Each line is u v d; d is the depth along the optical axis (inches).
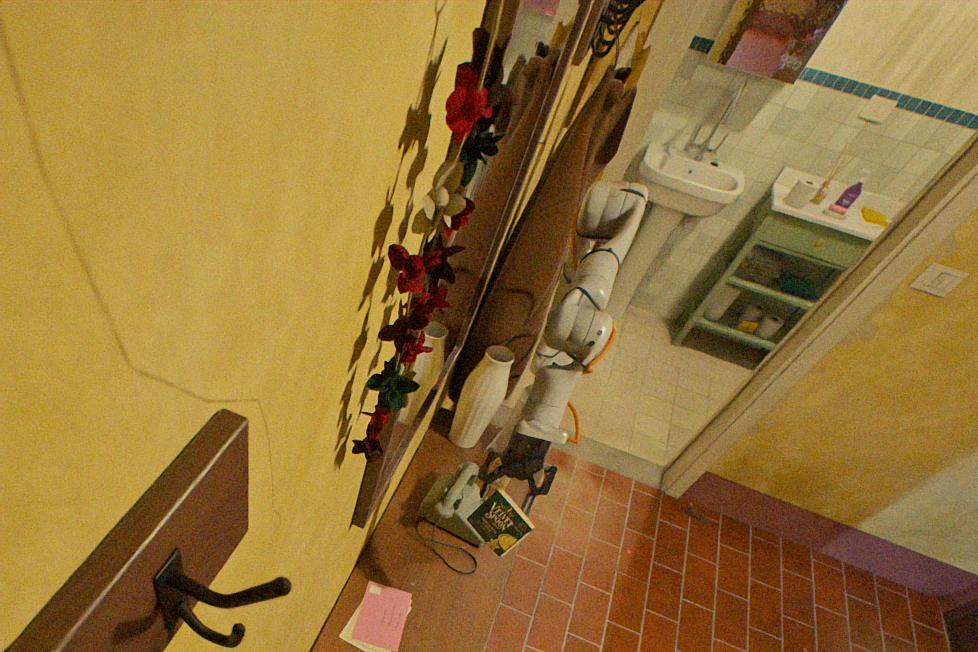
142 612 10.65
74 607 8.77
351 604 52.23
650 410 125.04
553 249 51.56
